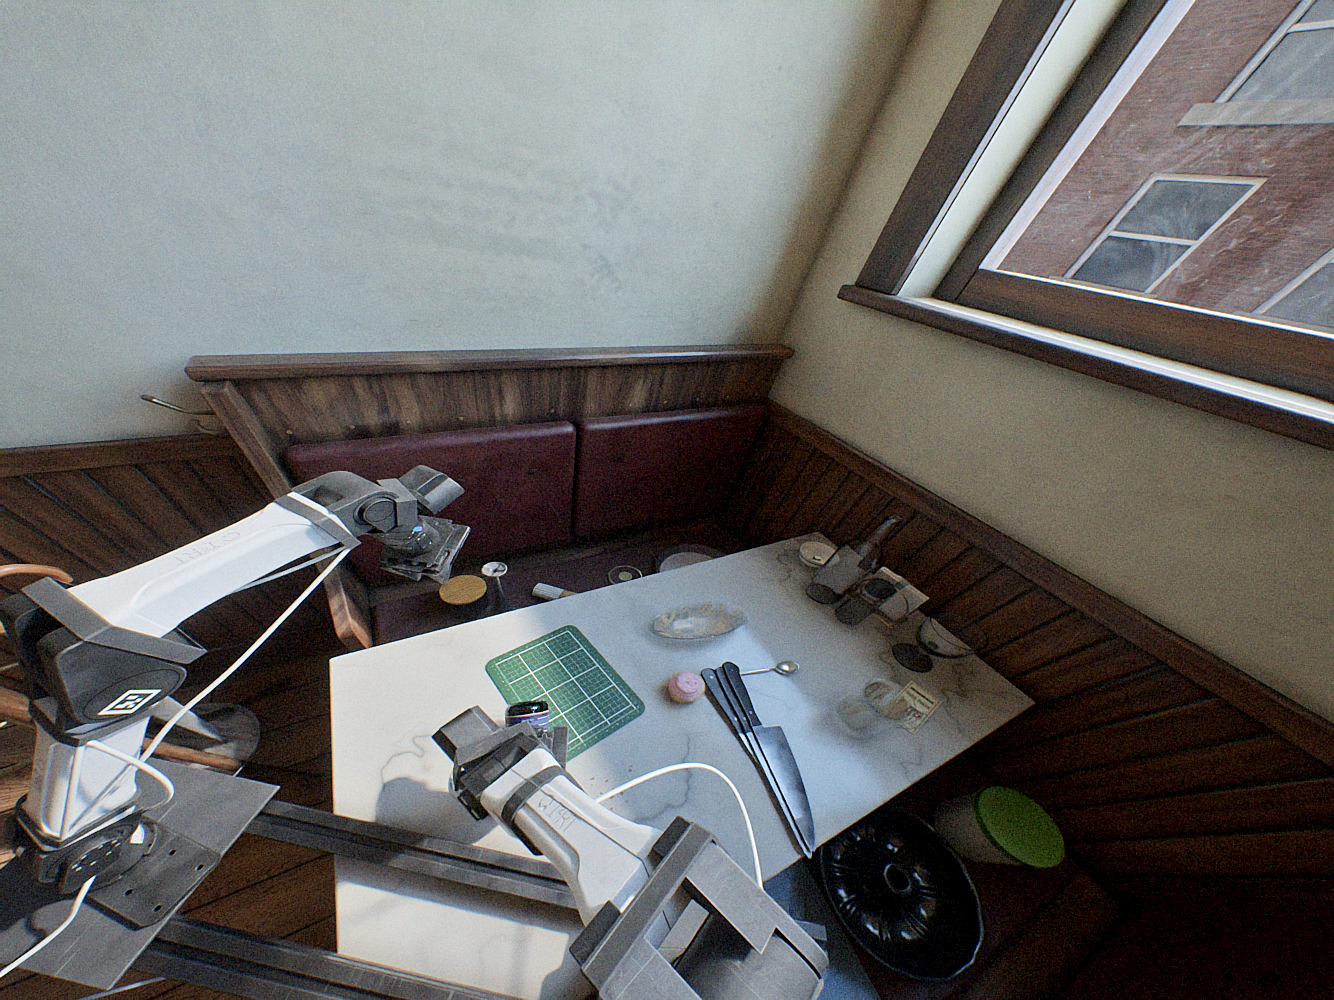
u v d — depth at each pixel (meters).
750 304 1.056
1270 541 0.571
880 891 0.730
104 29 0.456
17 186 0.510
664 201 0.801
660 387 1.056
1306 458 0.531
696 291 0.971
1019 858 0.716
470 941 0.499
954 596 0.955
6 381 0.635
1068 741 0.838
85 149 0.509
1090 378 0.676
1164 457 0.632
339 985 0.444
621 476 1.171
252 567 0.405
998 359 0.771
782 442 1.271
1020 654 0.870
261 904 0.953
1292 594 0.568
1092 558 0.734
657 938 0.259
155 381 0.706
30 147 0.493
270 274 0.660
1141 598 0.695
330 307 0.723
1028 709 0.887
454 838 0.573
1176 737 0.701
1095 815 0.833
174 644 0.363
